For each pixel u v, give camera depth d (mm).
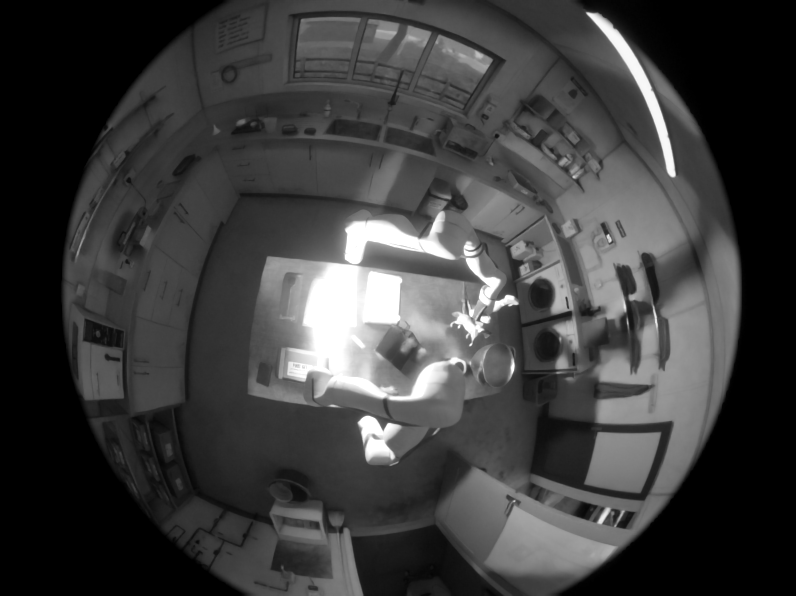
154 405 433
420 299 1025
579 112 862
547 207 2052
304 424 1326
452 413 248
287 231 1817
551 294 1885
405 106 1366
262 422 1197
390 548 894
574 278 1718
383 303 894
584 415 1409
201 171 903
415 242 475
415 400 269
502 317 2303
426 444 1562
